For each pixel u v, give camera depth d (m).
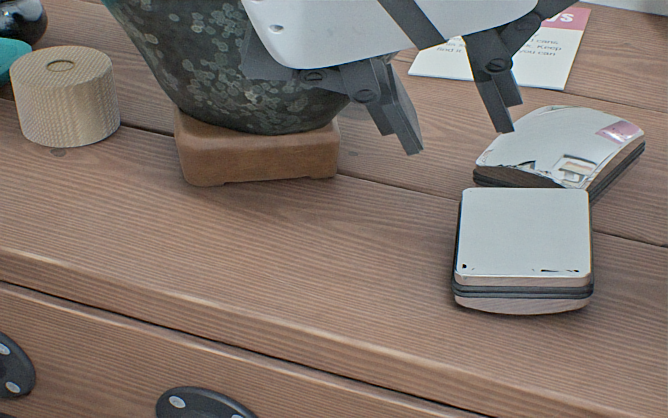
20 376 0.801
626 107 0.860
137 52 0.930
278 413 0.730
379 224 0.759
